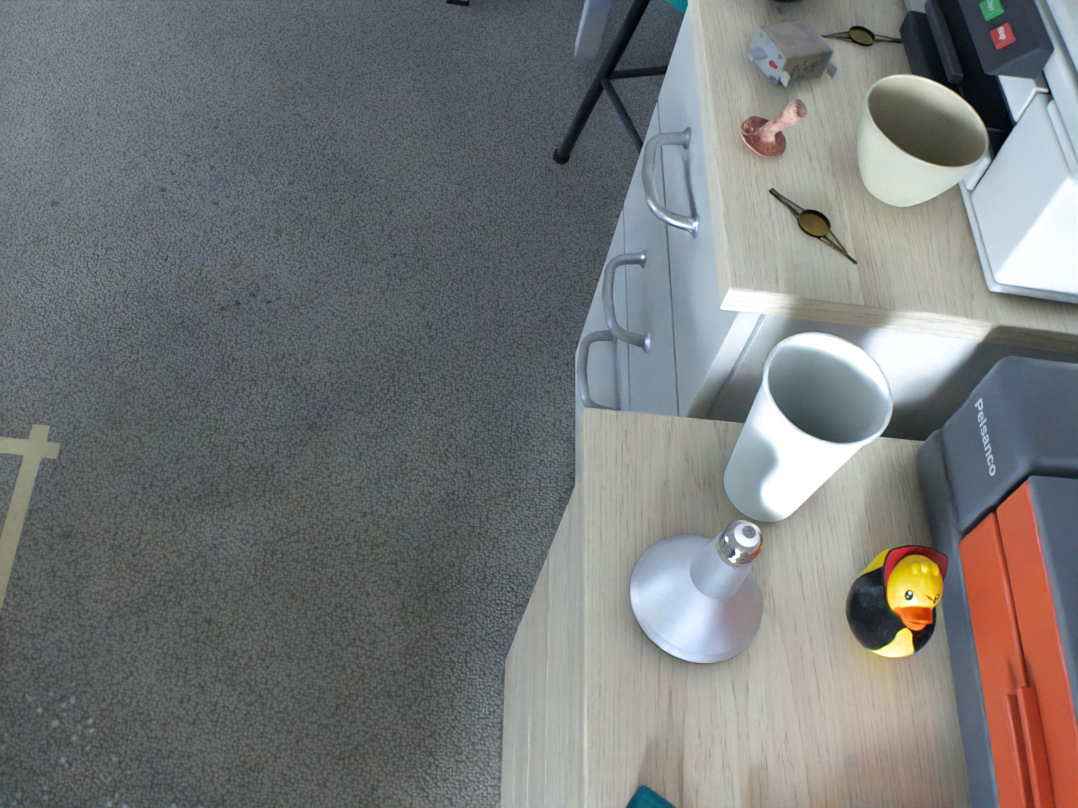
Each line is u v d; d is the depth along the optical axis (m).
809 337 0.737
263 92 1.834
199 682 1.287
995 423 0.735
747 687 0.736
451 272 1.685
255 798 1.224
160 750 1.234
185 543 1.380
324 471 1.468
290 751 1.261
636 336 1.096
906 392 0.889
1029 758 0.622
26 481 1.386
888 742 0.729
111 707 1.251
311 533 1.416
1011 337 0.806
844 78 0.919
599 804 0.678
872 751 0.724
